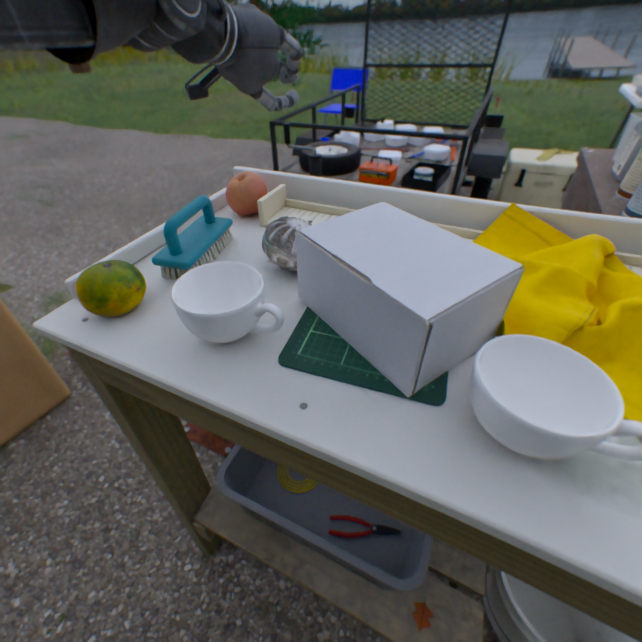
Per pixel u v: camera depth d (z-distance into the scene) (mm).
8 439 1322
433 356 332
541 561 292
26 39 225
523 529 262
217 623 913
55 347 1714
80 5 248
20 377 1293
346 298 377
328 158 2151
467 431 324
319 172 1523
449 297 310
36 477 1223
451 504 277
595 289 427
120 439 1322
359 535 813
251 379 379
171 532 1075
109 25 266
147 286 519
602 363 374
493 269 342
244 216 695
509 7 2487
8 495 1181
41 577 1006
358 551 797
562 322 371
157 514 1116
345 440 321
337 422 335
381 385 363
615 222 511
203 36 354
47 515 1128
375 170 2046
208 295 446
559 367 316
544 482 287
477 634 694
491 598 867
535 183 2561
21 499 1170
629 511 271
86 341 432
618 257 510
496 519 267
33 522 1115
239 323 376
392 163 2294
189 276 419
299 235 413
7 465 1261
